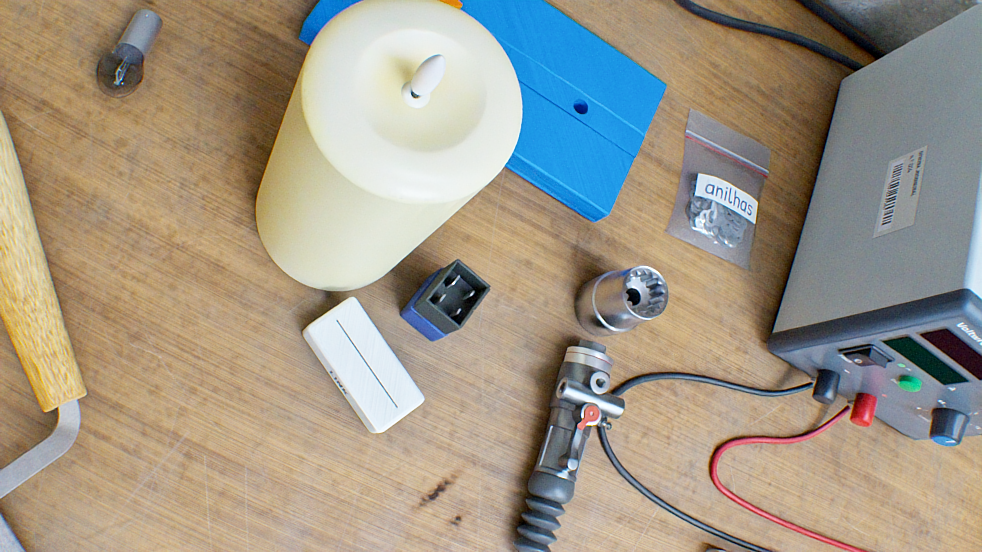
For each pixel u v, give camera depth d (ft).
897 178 1.361
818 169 1.664
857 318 1.284
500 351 1.333
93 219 1.140
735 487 1.443
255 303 1.208
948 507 1.639
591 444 1.358
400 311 1.286
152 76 1.211
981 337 1.112
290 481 1.175
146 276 1.155
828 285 1.410
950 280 1.121
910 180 1.323
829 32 1.768
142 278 1.153
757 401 1.494
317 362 1.224
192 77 1.235
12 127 1.113
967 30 1.338
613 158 1.403
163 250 1.172
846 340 1.317
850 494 1.538
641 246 1.466
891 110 1.475
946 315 1.107
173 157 1.202
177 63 1.230
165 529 1.095
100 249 1.137
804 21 1.743
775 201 1.601
